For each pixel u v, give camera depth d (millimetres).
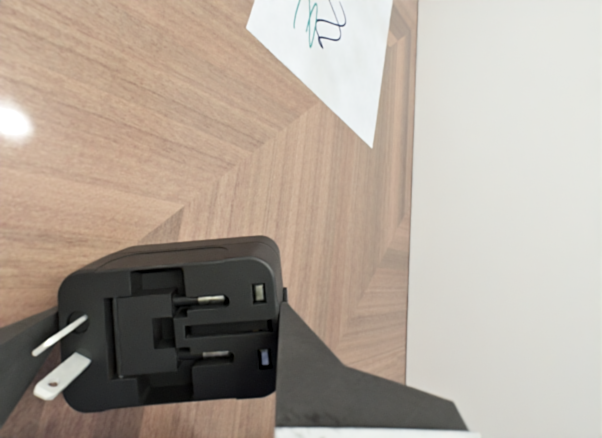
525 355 356
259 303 115
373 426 66
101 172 168
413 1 536
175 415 190
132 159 181
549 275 359
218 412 212
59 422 150
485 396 368
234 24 243
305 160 296
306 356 88
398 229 436
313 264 295
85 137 164
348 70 363
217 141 225
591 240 346
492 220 405
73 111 161
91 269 117
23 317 142
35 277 146
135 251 138
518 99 421
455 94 473
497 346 372
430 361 409
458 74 478
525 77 422
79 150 162
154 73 193
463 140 450
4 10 144
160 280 125
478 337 385
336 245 324
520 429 346
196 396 115
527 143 402
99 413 162
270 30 272
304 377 79
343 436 62
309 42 312
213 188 220
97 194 166
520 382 353
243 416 226
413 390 74
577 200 361
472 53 473
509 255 385
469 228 418
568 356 336
